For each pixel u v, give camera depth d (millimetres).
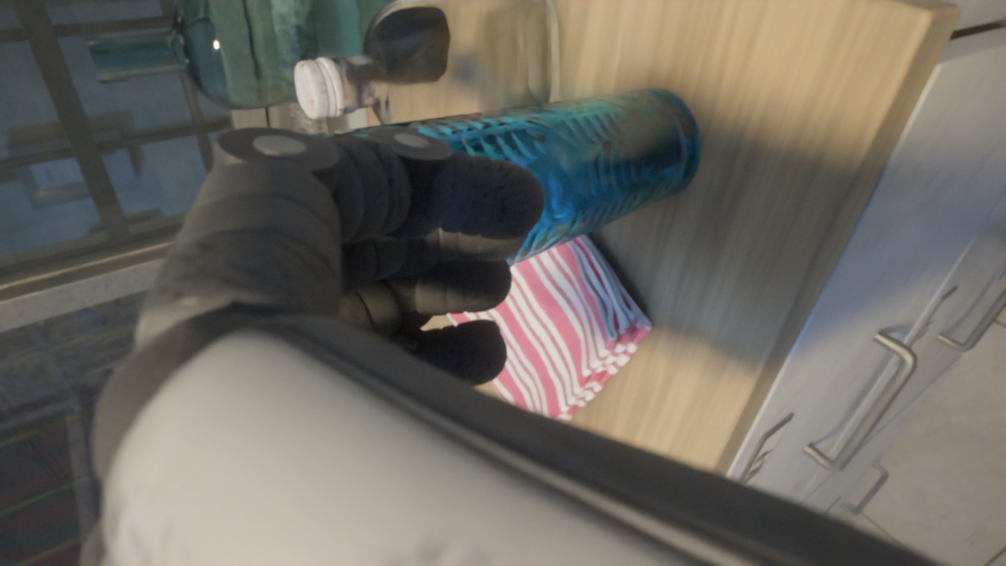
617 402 409
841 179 233
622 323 335
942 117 254
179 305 55
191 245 64
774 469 476
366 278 133
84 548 65
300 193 81
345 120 642
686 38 273
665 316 342
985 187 384
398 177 107
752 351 297
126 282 642
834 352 375
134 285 649
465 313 531
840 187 235
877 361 495
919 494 1219
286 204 75
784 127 247
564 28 339
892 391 428
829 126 231
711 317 313
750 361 300
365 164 102
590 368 375
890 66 207
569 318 407
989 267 603
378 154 106
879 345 460
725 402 323
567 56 344
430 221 117
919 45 199
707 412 338
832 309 315
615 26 307
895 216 292
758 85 251
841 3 214
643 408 387
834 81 224
